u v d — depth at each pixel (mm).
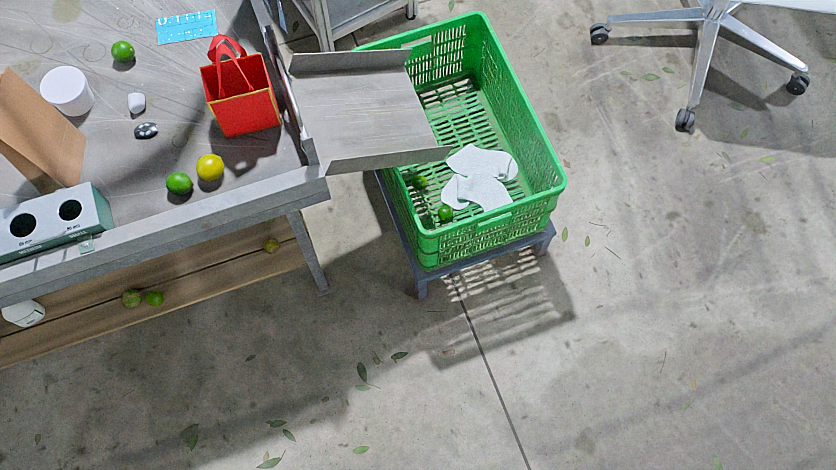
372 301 2265
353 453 2097
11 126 1413
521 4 2686
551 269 2306
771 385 2175
